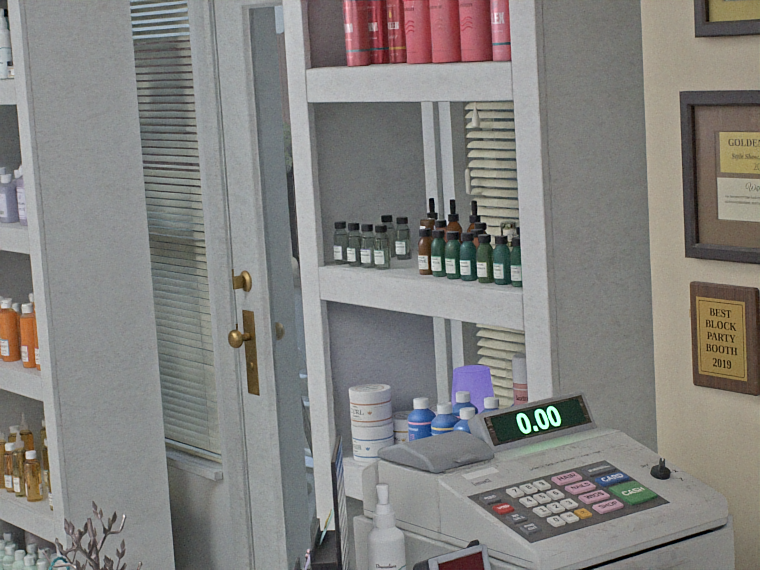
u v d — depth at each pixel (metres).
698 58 2.557
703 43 2.546
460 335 4.152
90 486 4.928
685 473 2.444
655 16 2.616
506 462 2.410
